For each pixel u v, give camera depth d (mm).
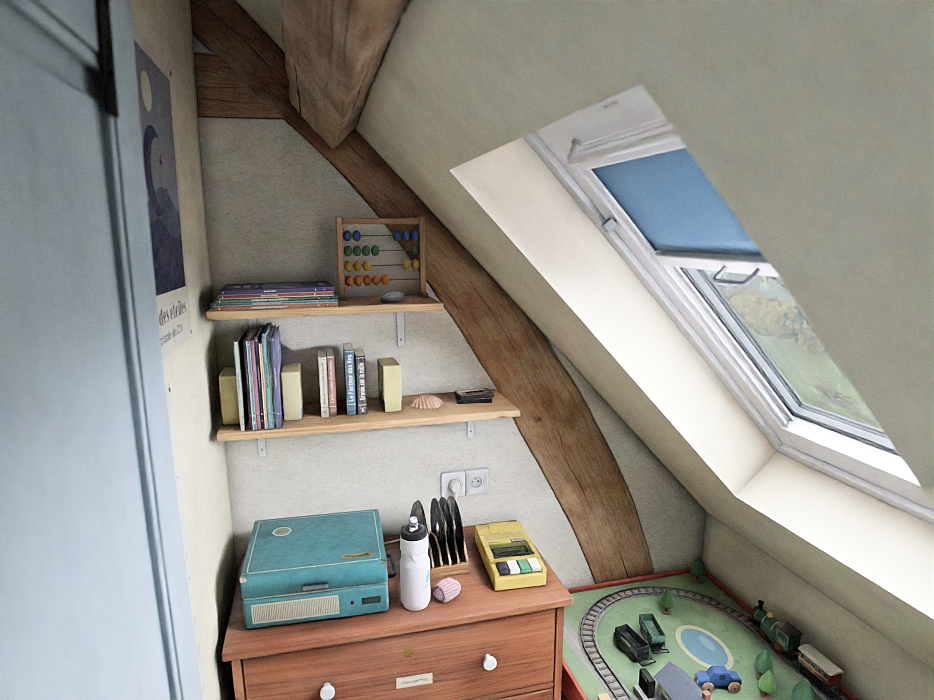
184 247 1267
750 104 420
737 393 1425
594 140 999
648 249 1226
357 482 1789
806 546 1348
